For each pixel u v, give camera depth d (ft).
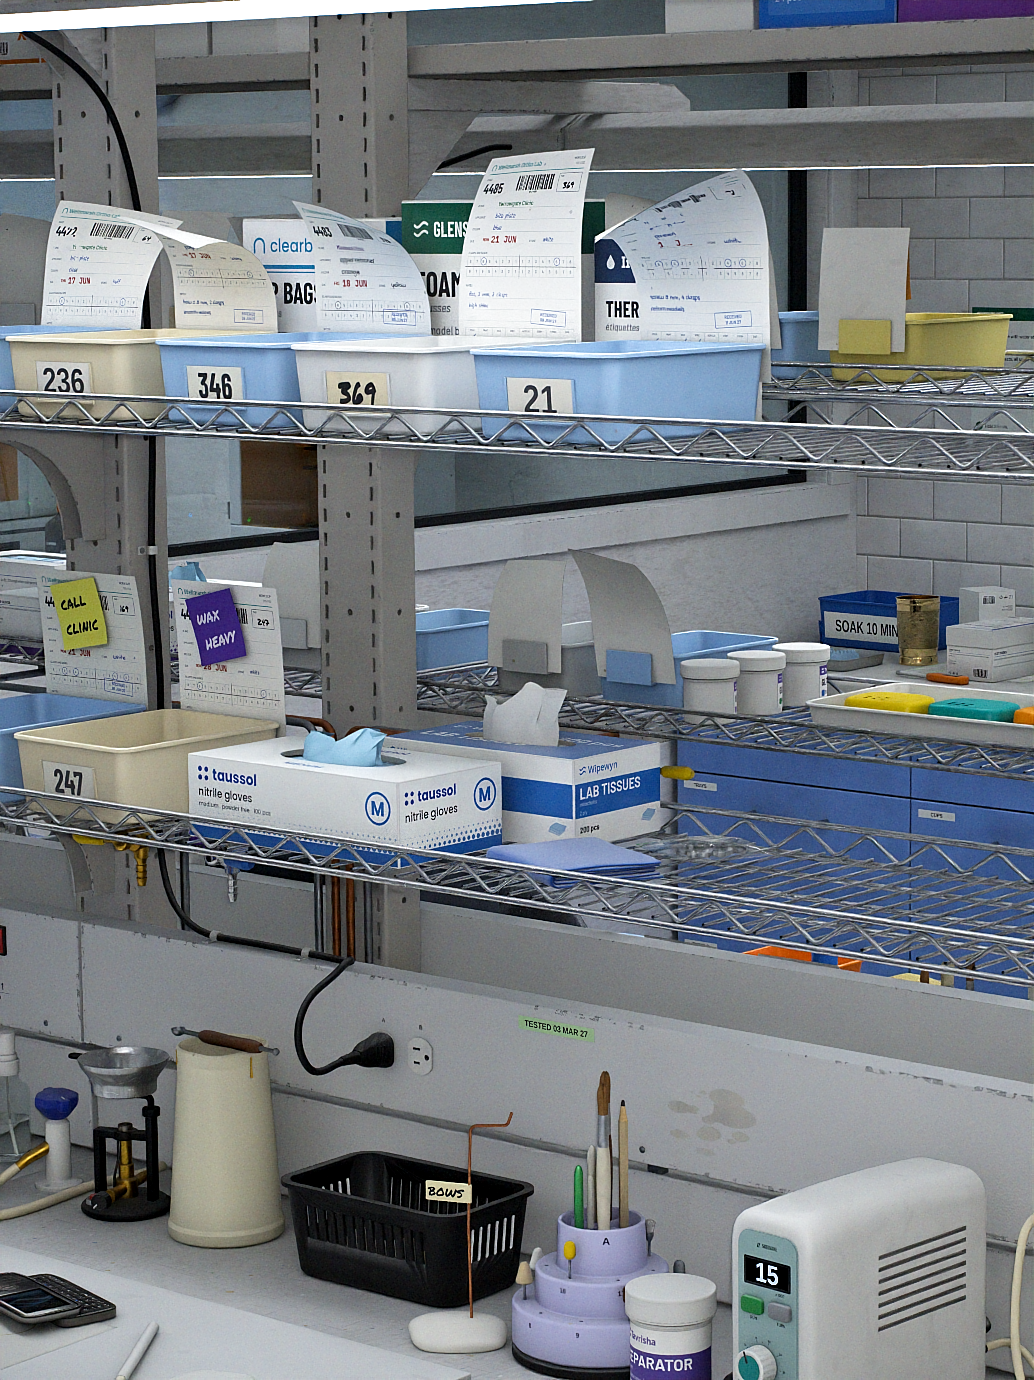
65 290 10.719
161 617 11.207
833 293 11.261
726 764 20.923
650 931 21.222
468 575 19.686
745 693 11.812
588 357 8.565
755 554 21.710
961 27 10.485
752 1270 8.432
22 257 13.755
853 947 20.471
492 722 9.788
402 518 12.032
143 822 9.735
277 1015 10.710
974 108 11.674
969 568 21.980
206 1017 10.915
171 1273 10.129
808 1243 8.319
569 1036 9.953
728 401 8.897
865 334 11.185
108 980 11.189
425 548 19.335
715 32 11.074
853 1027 11.125
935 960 20.107
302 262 10.138
